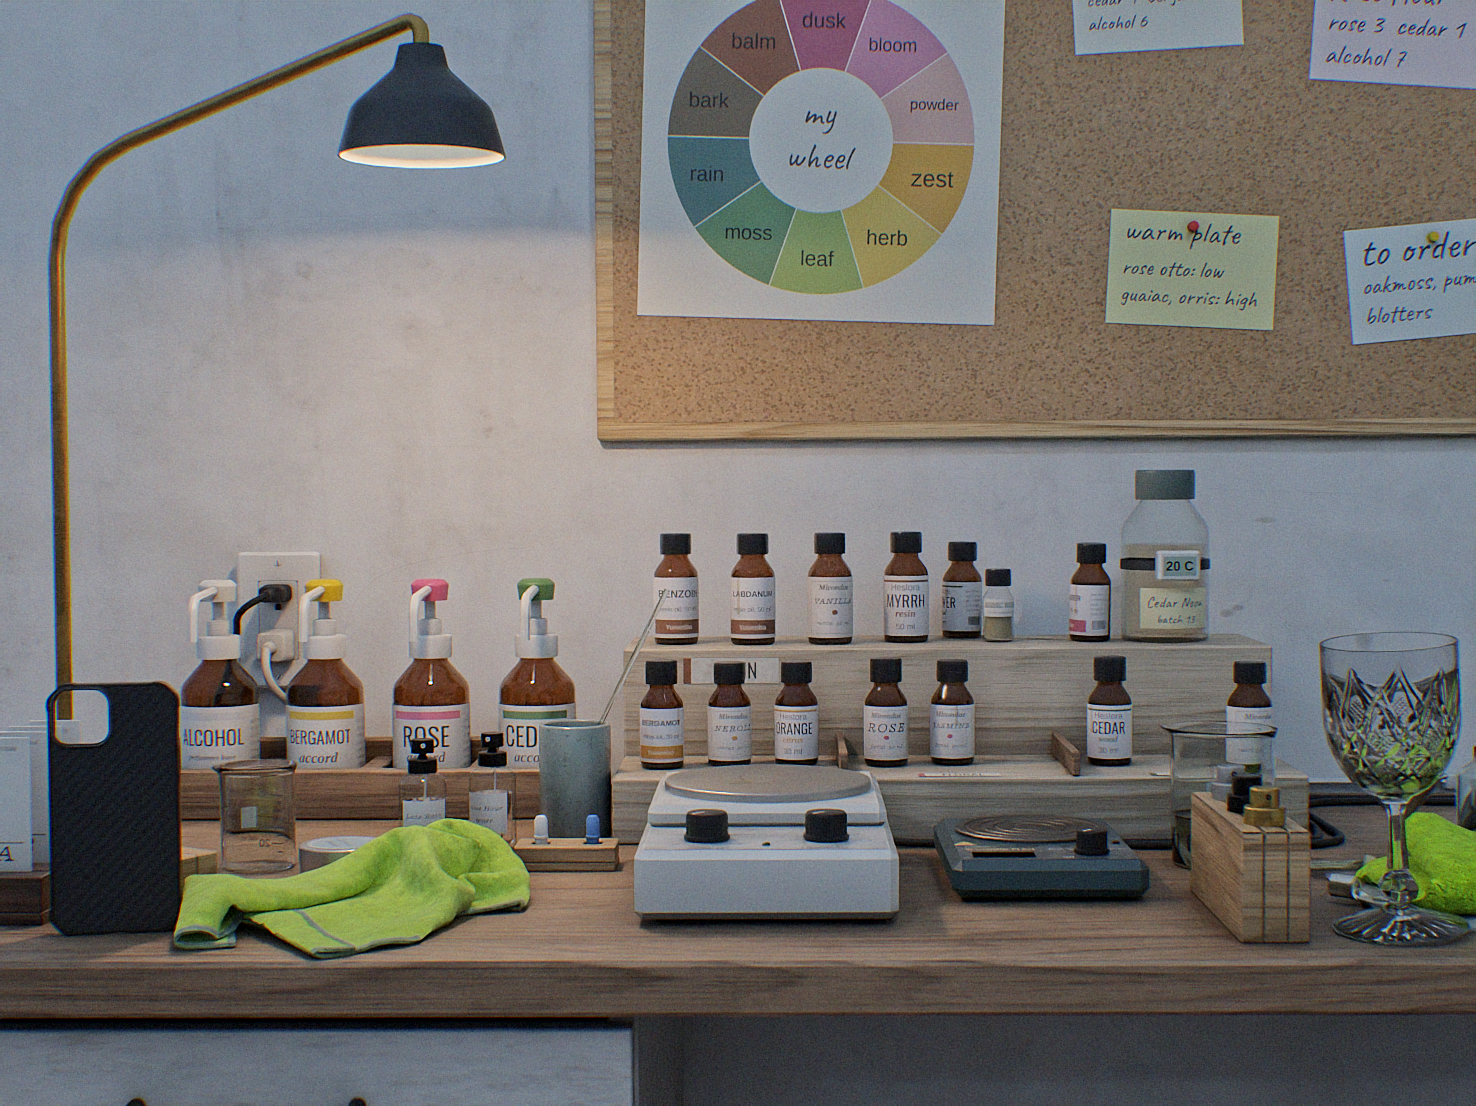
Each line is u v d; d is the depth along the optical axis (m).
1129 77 1.811
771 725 1.711
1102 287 1.819
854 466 1.841
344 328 1.843
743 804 1.400
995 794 1.590
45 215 1.843
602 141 1.821
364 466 1.847
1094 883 1.373
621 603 1.849
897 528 1.843
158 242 1.842
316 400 1.846
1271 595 1.840
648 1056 1.365
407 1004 1.223
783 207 1.820
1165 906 1.364
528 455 1.845
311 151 1.837
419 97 1.502
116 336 1.846
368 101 1.511
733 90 1.816
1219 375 1.821
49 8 1.835
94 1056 1.254
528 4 1.829
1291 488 1.836
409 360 1.843
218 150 1.838
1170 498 1.730
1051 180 1.816
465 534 1.849
